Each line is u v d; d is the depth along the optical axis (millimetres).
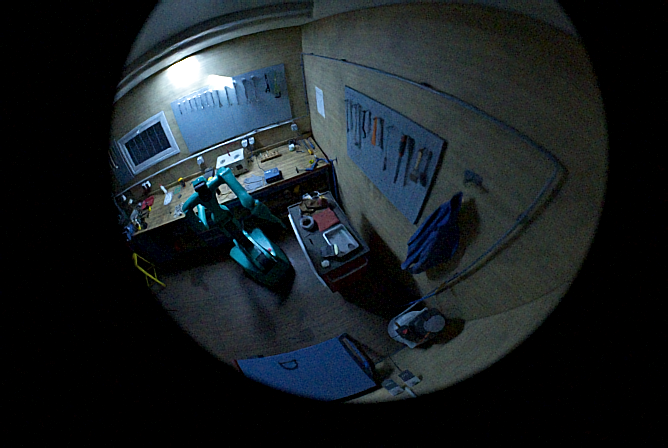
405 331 764
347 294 1625
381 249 1713
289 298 1520
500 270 531
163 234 1398
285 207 2399
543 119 320
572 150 245
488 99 472
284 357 516
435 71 617
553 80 253
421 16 551
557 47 199
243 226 2069
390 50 776
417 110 776
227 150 1833
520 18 257
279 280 1623
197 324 804
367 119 1138
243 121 1927
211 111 1620
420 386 260
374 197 1456
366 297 1596
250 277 1643
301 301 1511
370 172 1337
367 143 1238
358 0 585
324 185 2378
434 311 809
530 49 280
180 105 1327
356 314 1426
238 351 753
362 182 1570
